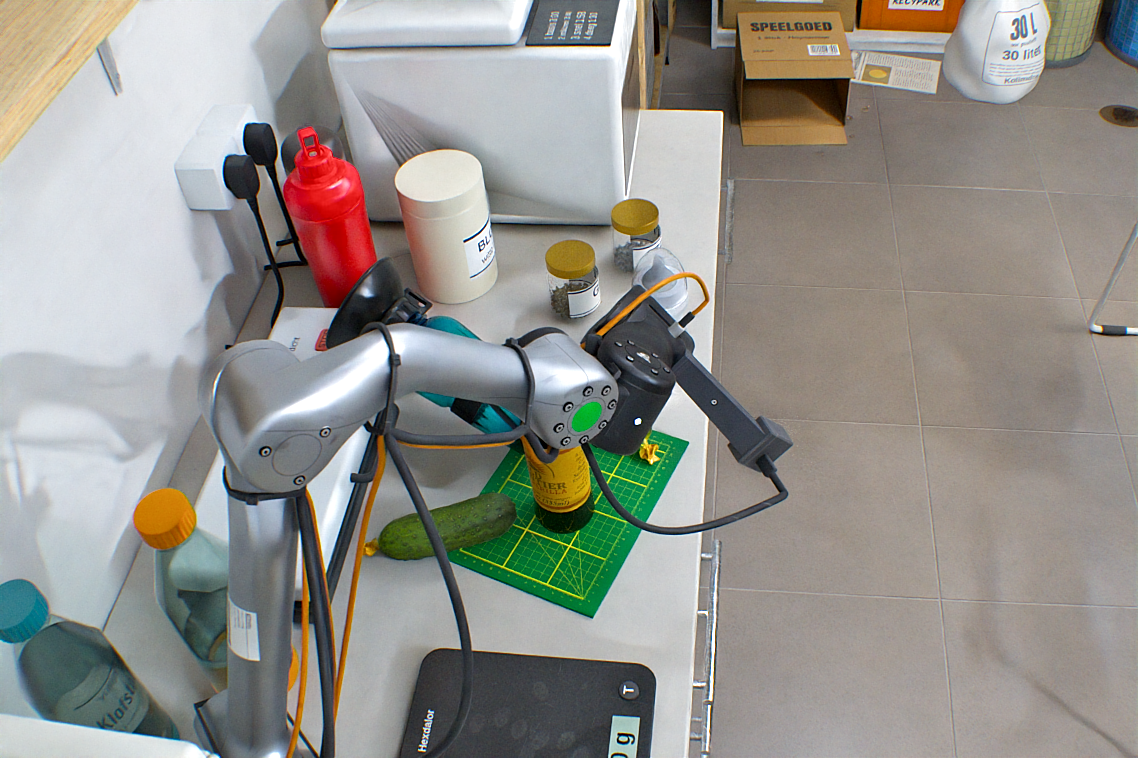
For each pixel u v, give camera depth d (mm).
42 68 573
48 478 939
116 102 1014
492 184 1362
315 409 588
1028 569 2059
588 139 1294
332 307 1257
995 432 2303
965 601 2023
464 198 1221
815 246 2768
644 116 1592
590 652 985
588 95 1248
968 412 2348
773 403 2403
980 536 2121
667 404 1191
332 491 1032
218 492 1039
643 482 1113
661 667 970
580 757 896
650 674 946
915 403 2376
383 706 959
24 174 878
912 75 3313
